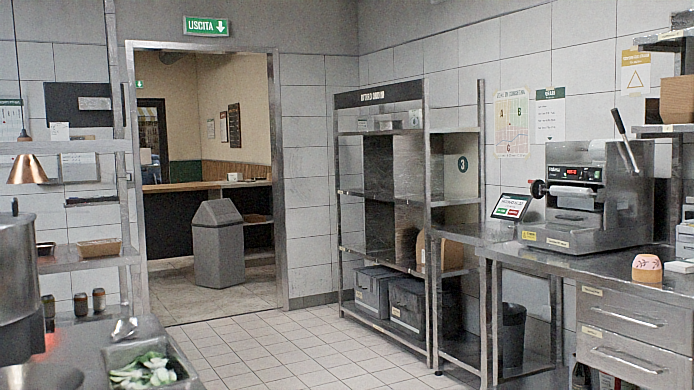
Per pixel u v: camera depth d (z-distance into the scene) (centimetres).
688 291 191.9
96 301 317.5
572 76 309.2
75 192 415.9
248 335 437.3
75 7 408.4
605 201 251.3
